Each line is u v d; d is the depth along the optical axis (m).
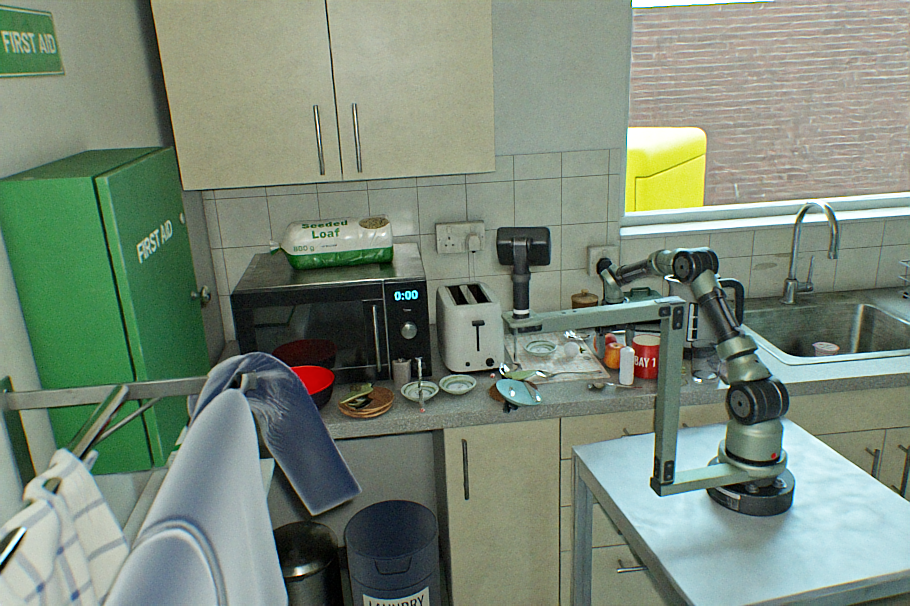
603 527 1.953
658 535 1.389
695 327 1.958
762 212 2.443
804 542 1.354
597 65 2.128
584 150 2.205
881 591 1.282
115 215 1.006
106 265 1.022
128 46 1.580
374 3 1.719
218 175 1.806
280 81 1.751
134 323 1.054
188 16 1.684
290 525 2.221
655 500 1.495
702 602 1.220
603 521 1.947
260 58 1.730
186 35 1.696
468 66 1.788
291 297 1.803
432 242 2.240
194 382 0.988
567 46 2.101
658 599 2.054
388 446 2.458
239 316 1.804
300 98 1.769
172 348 1.218
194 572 0.625
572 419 1.835
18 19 1.090
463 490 1.867
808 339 2.357
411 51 1.762
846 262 2.422
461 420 1.755
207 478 0.731
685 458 1.641
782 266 2.401
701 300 1.511
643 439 1.728
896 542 1.345
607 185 2.244
